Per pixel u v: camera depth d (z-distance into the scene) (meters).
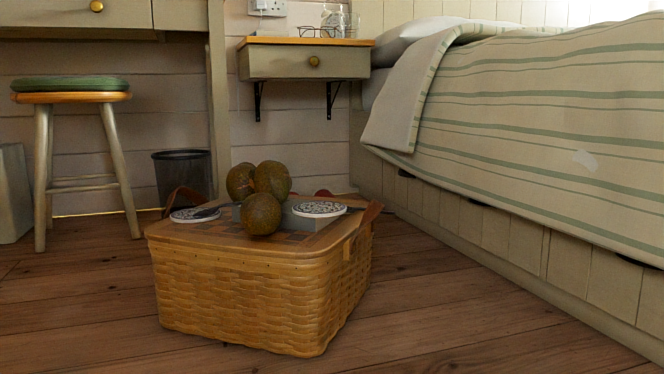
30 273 1.105
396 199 1.523
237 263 0.728
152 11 1.366
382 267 1.131
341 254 0.776
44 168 1.240
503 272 1.059
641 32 0.675
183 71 1.675
